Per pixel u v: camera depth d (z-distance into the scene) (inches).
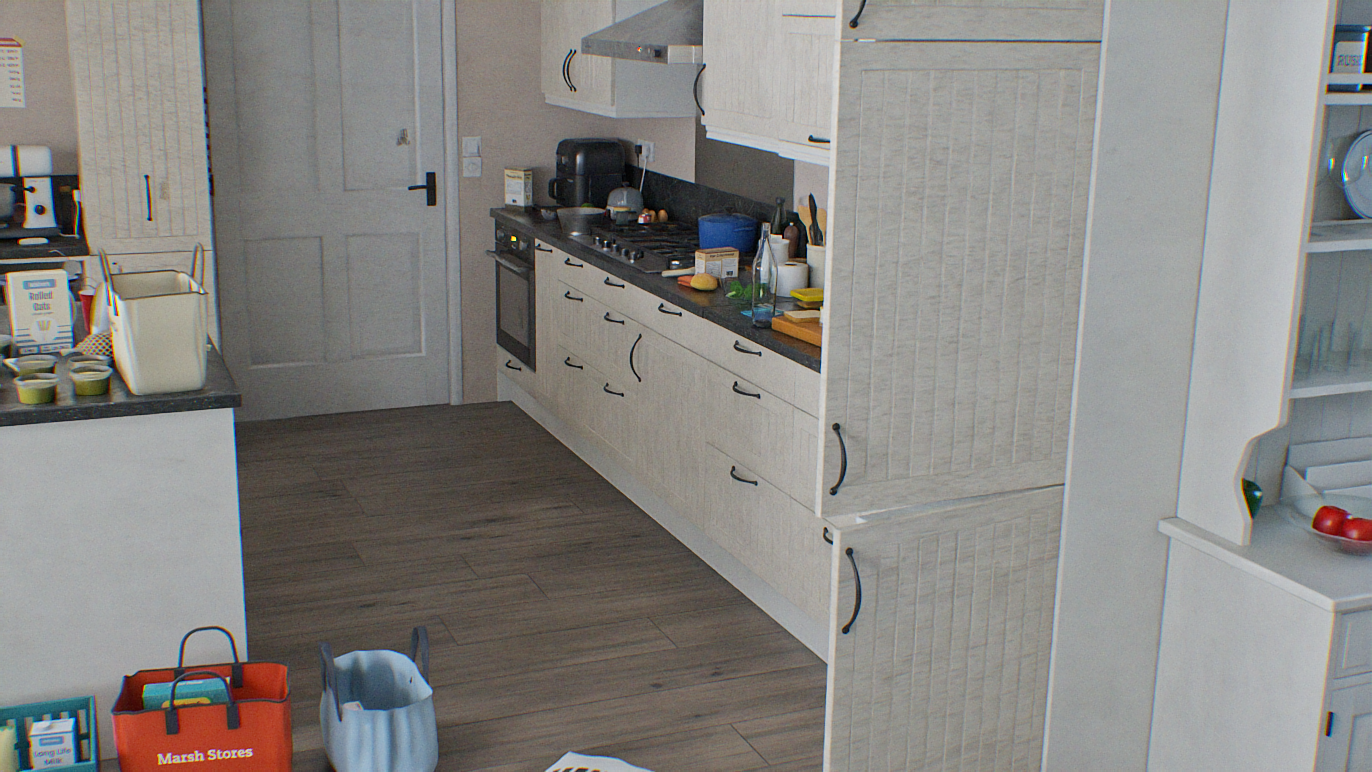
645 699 162.20
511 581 194.37
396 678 150.73
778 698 162.98
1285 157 114.31
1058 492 124.23
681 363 197.23
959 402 117.92
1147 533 128.21
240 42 249.53
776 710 160.21
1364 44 114.53
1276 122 114.85
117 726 132.14
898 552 116.40
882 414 115.09
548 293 246.89
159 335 140.78
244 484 230.92
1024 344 119.30
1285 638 117.77
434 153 266.10
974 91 111.93
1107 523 126.22
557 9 258.45
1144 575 129.19
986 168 113.91
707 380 189.94
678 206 253.00
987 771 127.20
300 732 153.62
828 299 110.83
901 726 120.66
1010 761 128.45
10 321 170.41
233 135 252.26
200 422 143.47
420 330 273.10
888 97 108.89
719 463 188.50
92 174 222.94
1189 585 127.38
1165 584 130.38
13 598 140.56
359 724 137.81
